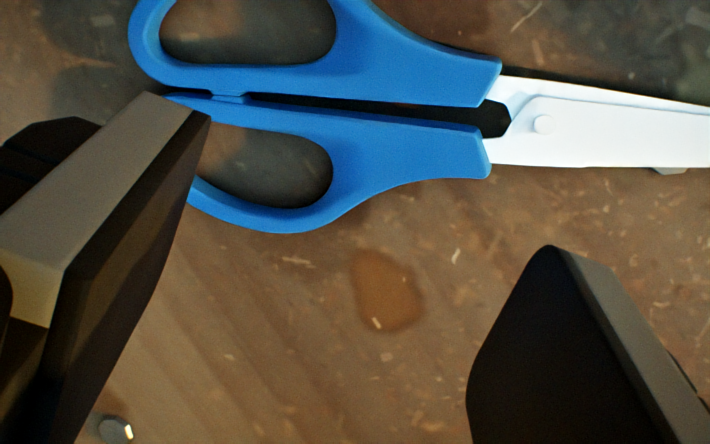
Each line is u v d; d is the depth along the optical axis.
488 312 0.153
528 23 0.131
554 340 0.068
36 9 0.154
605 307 0.066
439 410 0.164
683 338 0.144
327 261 0.158
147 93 0.069
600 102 0.129
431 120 0.140
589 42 0.130
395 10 0.136
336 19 0.135
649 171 0.135
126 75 0.155
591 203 0.139
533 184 0.141
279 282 0.162
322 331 0.164
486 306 0.152
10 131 0.167
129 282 0.056
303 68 0.138
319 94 0.138
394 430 0.168
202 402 0.180
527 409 0.069
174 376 0.180
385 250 0.154
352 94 0.136
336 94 0.137
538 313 0.074
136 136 0.059
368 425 0.170
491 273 0.149
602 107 0.128
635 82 0.130
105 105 0.158
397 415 0.167
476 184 0.144
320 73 0.137
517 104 0.133
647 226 0.138
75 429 0.056
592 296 0.067
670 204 0.136
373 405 0.167
